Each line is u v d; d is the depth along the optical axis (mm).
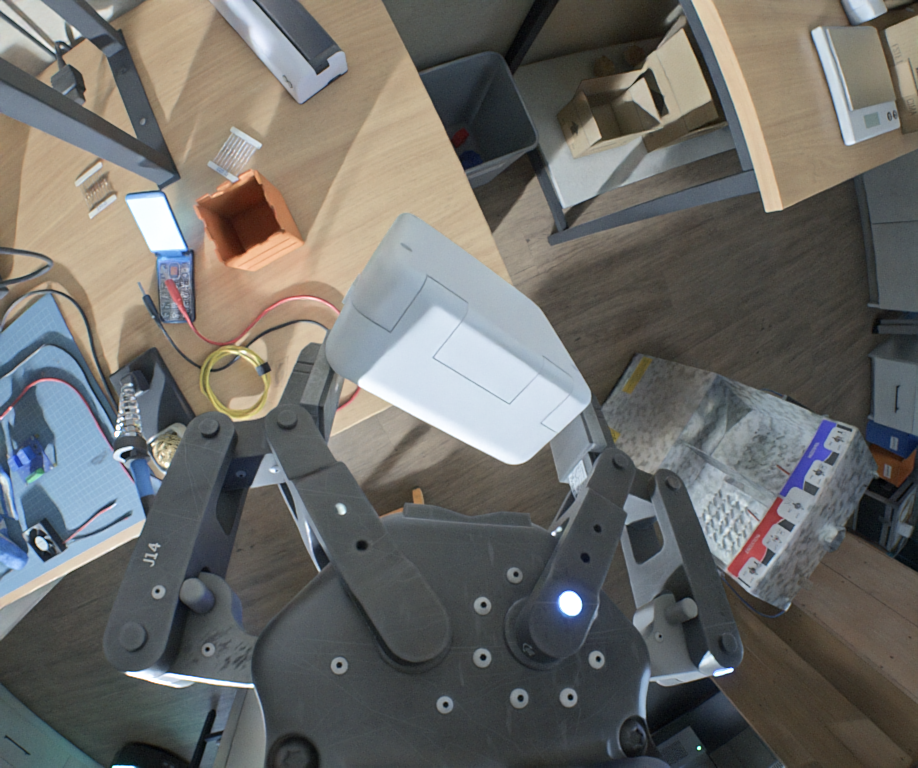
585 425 118
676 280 1377
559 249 1264
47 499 400
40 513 402
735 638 72
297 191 389
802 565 716
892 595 883
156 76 318
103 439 403
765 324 1520
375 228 417
